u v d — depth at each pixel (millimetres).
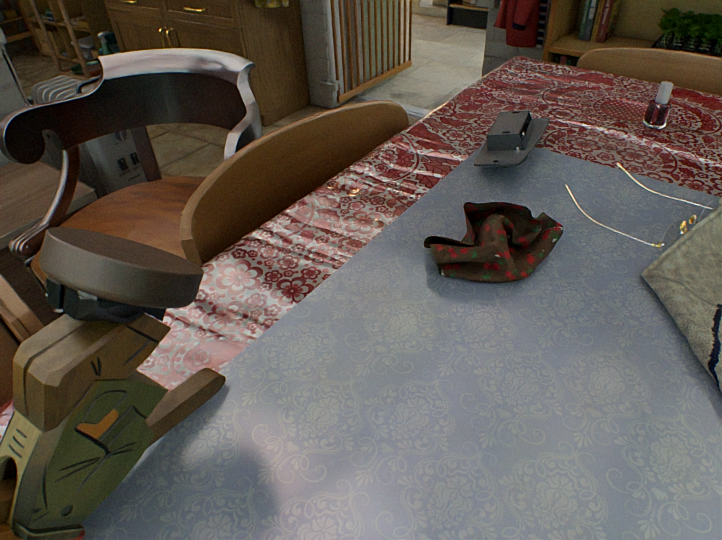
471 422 394
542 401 405
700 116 825
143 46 2829
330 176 836
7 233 1171
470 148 756
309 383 429
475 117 844
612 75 969
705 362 412
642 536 320
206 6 2333
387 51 2926
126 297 266
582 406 400
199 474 368
